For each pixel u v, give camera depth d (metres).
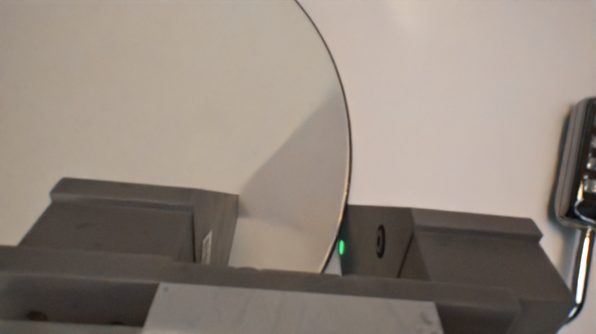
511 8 0.200
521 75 0.192
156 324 0.055
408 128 0.189
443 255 0.076
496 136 0.186
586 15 0.197
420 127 0.189
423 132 0.188
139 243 0.070
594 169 0.162
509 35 0.197
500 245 0.080
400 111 0.191
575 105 0.178
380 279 0.065
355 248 0.133
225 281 0.062
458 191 0.181
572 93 0.189
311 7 0.206
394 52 0.198
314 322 0.058
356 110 0.193
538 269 0.076
